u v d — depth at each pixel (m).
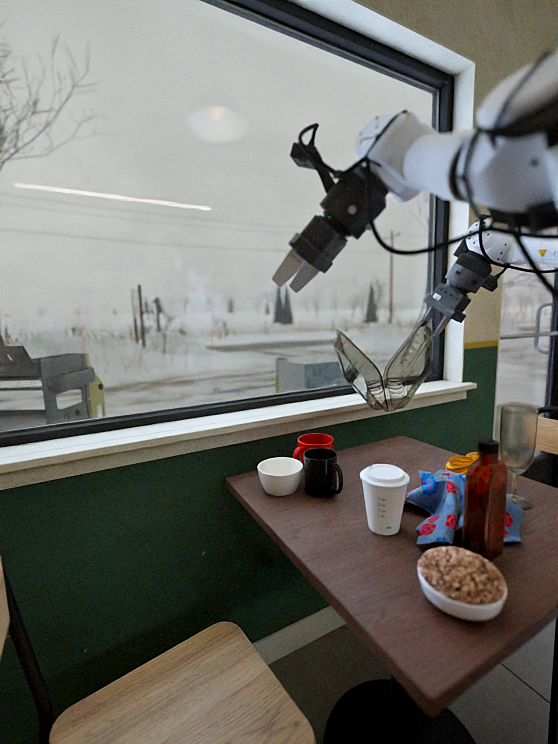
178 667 0.752
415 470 1.009
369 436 1.362
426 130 0.471
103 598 0.961
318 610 1.334
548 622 0.523
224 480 1.094
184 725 0.644
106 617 0.971
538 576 0.590
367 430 1.353
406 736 0.912
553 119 0.283
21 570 0.864
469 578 0.511
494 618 0.511
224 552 1.120
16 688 0.886
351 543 0.689
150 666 0.756
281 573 1.234
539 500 0.830
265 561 1.197
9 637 0.867
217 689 0.705
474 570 0.519
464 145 0.384
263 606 1.213
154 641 1.043
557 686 0.923
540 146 0.320
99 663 0.975
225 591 1.137
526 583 0.576
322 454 0.931
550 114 0.284
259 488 0.925
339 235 0.587
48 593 0.897
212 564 1.105
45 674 0.914
